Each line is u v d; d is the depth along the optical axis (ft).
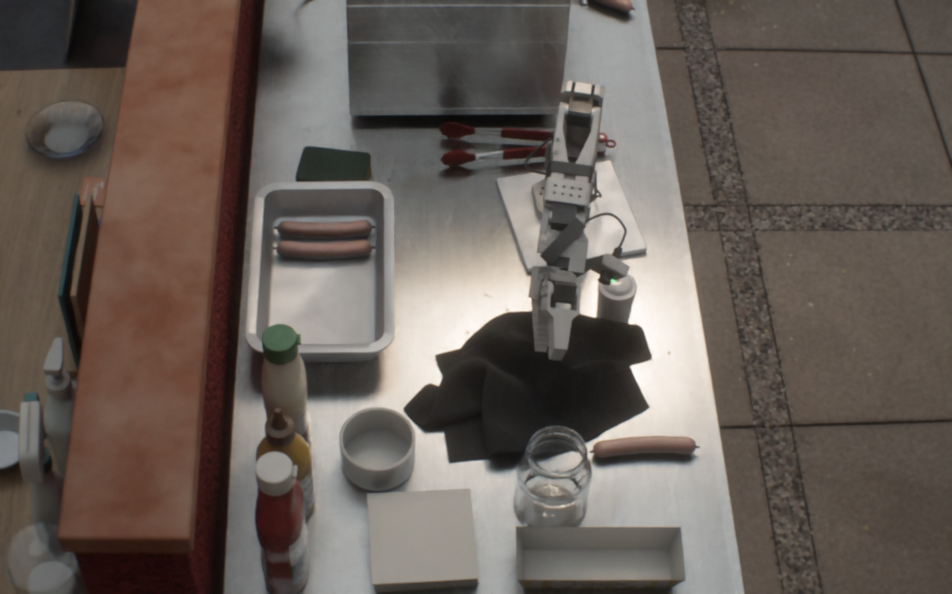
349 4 6.799
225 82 6.348
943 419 9.873
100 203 7.216
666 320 6.658
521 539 5.886
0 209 7.184
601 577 5.851
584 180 6.137
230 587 5.759
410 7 6.828
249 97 7.535
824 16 12.374
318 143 7.249
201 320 5.558
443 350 6.511
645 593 5.815
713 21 12.260
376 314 6.603
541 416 6.303
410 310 6.639
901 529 9.329
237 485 6.049
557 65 7.130
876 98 11.780
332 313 6.604
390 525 5.878
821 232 10.864
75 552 5.077
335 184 6.861
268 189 6.828
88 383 5.360
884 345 10.241
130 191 5.944
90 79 7.767
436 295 6.697
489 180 7.138
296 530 5.455
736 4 12.411
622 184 7.156
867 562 9.175
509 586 5.815
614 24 7.869
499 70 7.138
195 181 5.989
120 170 6.013
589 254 6.835
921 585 9.079
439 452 6.188
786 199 11.053
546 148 6.919
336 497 6.035
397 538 5.843
